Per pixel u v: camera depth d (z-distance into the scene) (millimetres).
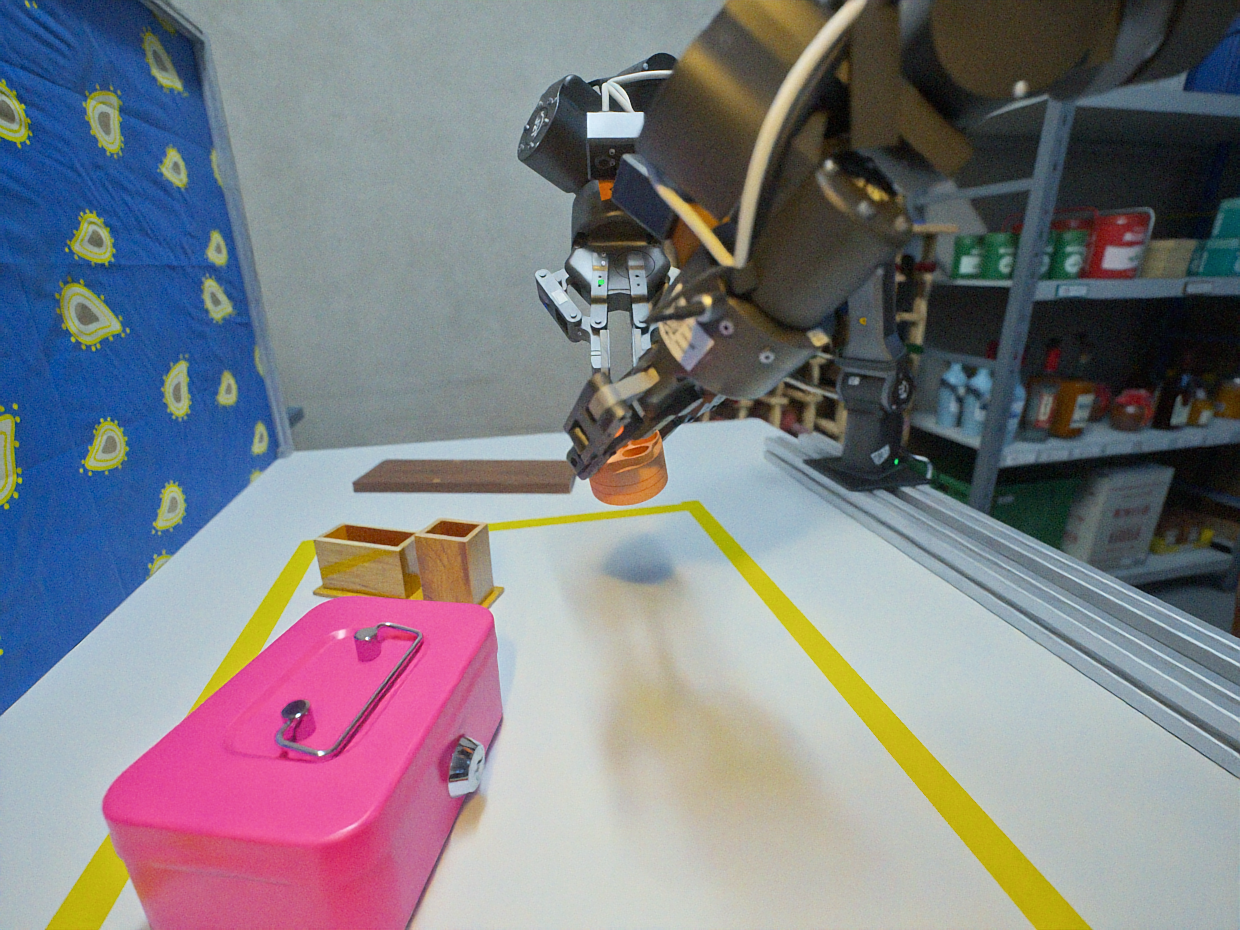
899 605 585
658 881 324
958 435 1786
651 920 305
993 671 489
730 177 215
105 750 417
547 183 1589
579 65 1519
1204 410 1816
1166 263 1615
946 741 417
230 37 1335
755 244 236
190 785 278
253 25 1338
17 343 498
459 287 1619
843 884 322
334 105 1421
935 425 1900
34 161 535
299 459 1056
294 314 1543
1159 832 349
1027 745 413
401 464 967
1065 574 563
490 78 1481
